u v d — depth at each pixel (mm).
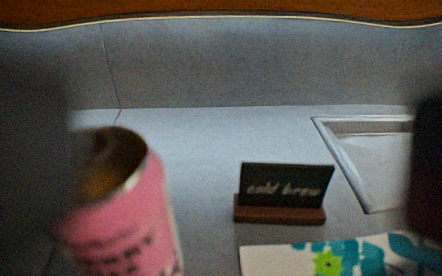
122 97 373
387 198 272
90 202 91
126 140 126
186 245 207
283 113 373
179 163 286
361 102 392
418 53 339
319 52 341
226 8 284
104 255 103
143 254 117
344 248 200
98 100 375
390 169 310
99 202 93
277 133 332
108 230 97
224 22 314
